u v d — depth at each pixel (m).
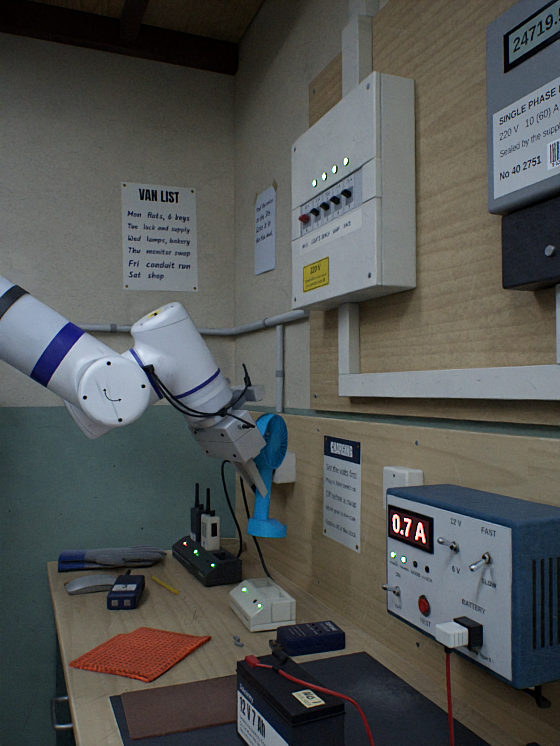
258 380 1.696
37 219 1.681
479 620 0.688
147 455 1.779
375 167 0.973
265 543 1.593
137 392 0.894
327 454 1.274
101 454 1.732
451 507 0.738
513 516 0.668
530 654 0.644
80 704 0.879
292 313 1.430
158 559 1.543
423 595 0.780
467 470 0.880
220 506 1.856
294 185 1.255
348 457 1.194
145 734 0.789
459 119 0.903
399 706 0.866
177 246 1.820
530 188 0.696
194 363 1.069
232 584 1.426
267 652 1.055
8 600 1.637
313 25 1.389
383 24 1.093
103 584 1.369
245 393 1.166
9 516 1.642
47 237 1.689
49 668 1.672
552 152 0.667
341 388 1.177
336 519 1.237
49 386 0.901
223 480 1.533
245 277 1.796
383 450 1.083
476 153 0.870
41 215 1.685
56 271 1.696
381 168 0.979
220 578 1.413
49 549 1.677
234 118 1.893
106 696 0.903
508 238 0.745
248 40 1.783
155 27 1.768
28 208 1.673
